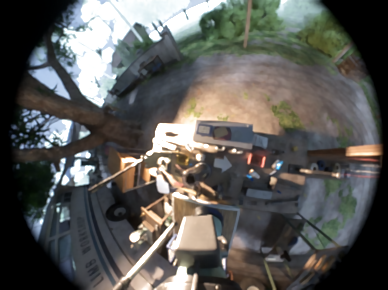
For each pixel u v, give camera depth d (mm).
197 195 461
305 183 626
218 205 356
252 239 752
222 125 427
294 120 853
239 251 751
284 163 354
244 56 1378
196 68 1895
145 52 1870
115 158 884
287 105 924
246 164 457
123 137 1885
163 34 1310
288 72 907
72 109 488
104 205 1519
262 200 367
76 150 768
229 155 510
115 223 1198
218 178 509
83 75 4730
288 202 274
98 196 1679
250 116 1194
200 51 2061
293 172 308
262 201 365
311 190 542
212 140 435
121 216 1533
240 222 931
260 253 587
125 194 2269
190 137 640
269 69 1103
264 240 660
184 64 2169
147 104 2446
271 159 396
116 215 1488
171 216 1208
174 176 632
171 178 644
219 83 1522
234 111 1315
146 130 2159
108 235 794
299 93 810
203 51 1999
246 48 1391
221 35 1730
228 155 512
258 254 593
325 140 525
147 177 1214
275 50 1029
